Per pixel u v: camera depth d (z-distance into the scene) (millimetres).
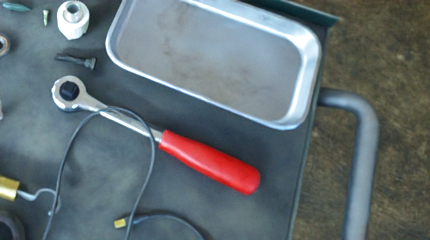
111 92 643
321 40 674
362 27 1636
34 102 638
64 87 608
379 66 1572
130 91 644
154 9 680
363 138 634
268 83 630
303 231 1355
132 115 629
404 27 1634
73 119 628
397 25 1638
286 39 658
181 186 589
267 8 698
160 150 609
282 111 613
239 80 632
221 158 580
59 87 626
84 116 629
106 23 689
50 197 585
